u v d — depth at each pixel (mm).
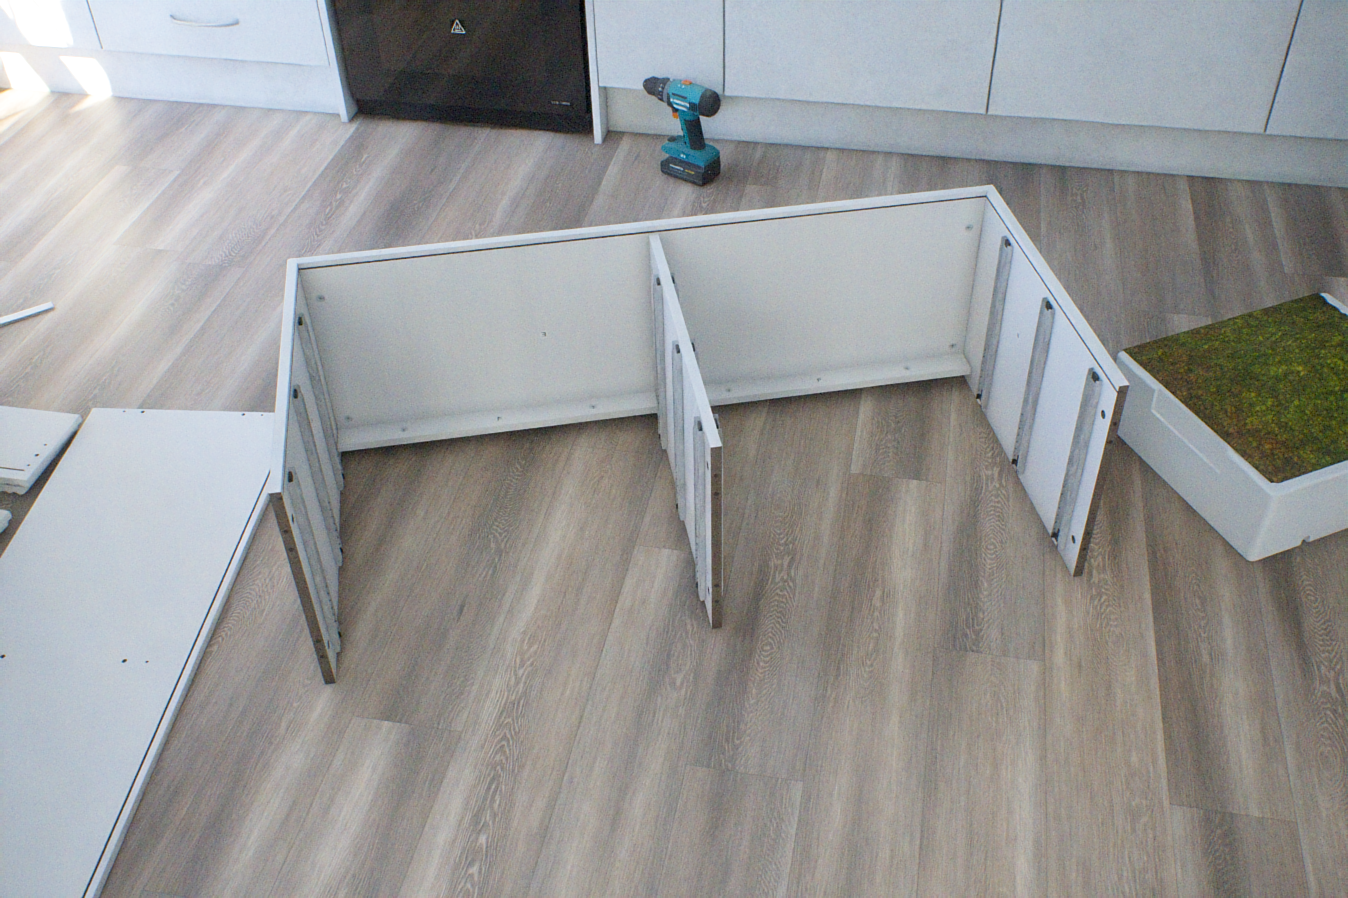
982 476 2398
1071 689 2038
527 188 3171
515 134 3370
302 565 1903
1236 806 1880
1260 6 2832
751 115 3282
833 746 1965
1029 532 2291
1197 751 1950
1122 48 2942
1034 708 2012
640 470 2422
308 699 2043
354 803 1903
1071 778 1918
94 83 3542
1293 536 2230
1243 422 2217
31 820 1870
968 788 1908
